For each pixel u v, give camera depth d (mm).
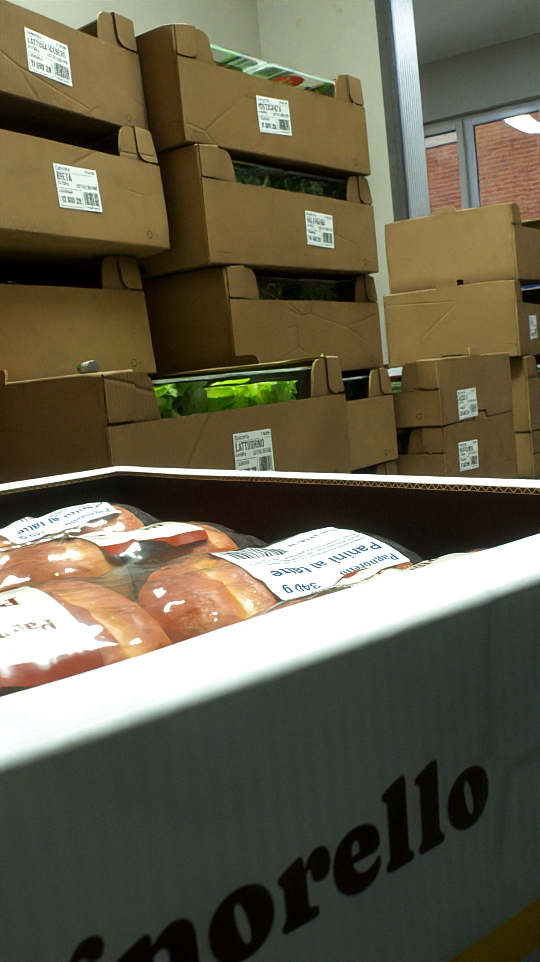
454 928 300
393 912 282
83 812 214
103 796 217
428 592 313
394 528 663
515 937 320
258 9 4092
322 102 1969
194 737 233
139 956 225
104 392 1094
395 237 2804
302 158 1918
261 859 248
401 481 616
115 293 1633
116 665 270
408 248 2790
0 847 202
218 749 238
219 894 240
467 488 571
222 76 1731
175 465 1197
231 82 1751
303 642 269
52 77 1489
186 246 1715
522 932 323
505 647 313
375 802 275
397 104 3806
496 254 2657
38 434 1159
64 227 1459
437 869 295
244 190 1762
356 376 2205
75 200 1483
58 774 210
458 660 296
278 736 250
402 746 281
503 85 7743
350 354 2092
